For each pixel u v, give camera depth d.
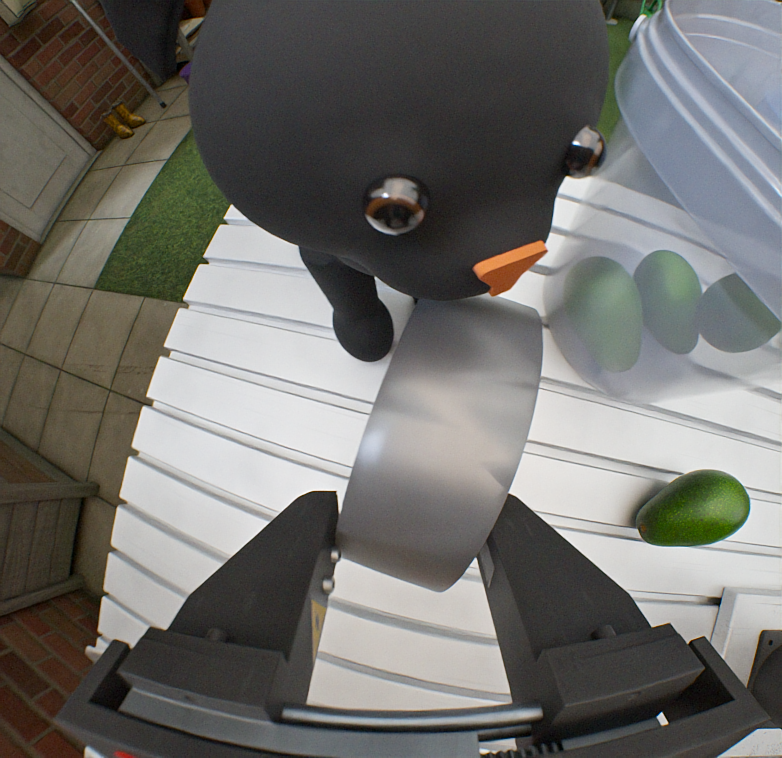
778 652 0.141
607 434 0.222
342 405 0.255
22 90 1.013
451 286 0.072
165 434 0.248
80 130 1.394
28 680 0.479
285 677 0.053
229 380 0.255
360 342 0.219
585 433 0.224
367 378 0.246
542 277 0.256
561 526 0.217
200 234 1.252
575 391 0.244
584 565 0.080
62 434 1.088
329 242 0.065
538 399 0.233
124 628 0.208
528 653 0.058
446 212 0.056
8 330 1.283
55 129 1.273
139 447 0.248
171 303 1.177
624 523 0.205
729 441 0.209
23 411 1.139
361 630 0.203
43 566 0.768
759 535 0.186
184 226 1.277
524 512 0.107
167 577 0.219
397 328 0.254
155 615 0.211
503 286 0.072
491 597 0.092
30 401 1.148
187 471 0.240
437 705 0.183
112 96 1.471
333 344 0.255
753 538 0.187
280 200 0.053
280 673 0.051
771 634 0.148
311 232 0.062
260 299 0.270
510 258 0.062
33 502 0.744
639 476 0.213
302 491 0.230
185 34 1.457
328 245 0.067
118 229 1.338
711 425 0.220
